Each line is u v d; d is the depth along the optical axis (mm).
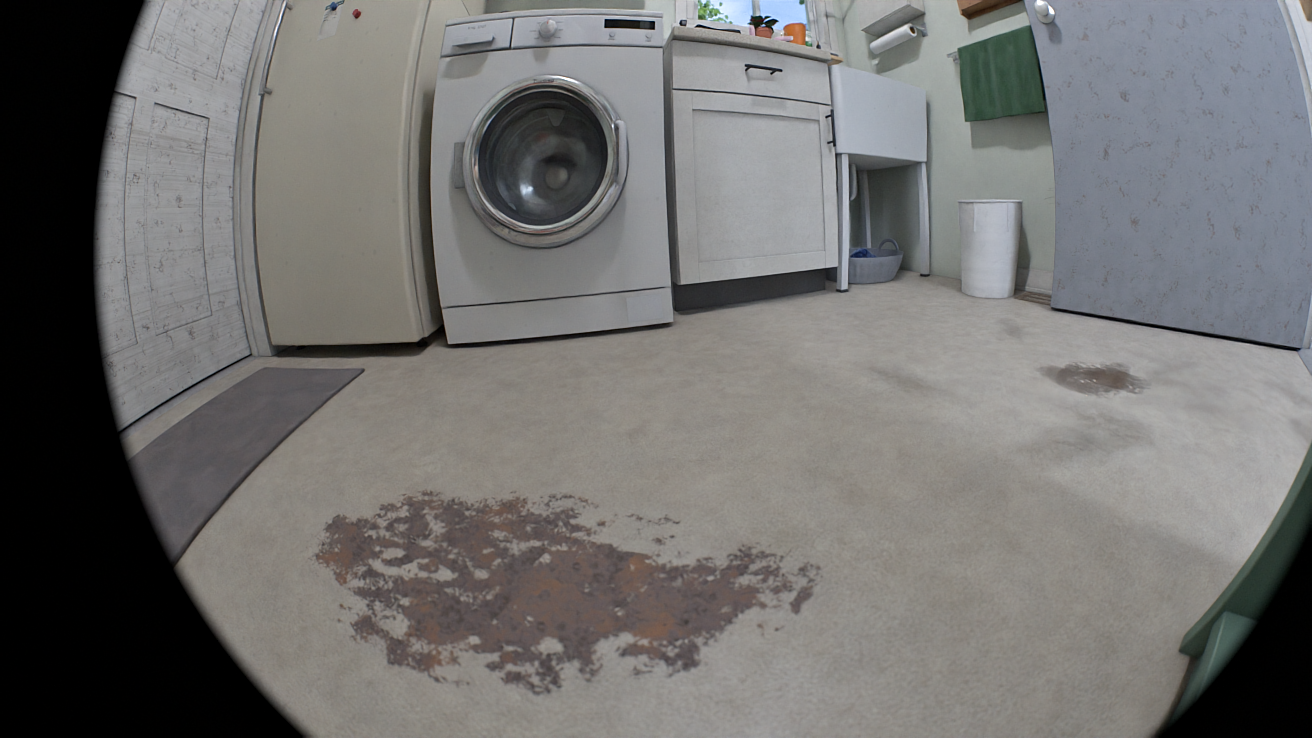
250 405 233
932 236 1574
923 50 1440
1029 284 1098
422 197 792
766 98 1159
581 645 155
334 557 122
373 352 683
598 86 881
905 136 1403
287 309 499
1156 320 517
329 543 133
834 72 1241
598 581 226
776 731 92
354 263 612
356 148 586
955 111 1351
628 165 936
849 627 175
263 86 347
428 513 250
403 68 616
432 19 691
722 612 203
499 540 248
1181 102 376
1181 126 395
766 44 1115
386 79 599
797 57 1190
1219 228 324
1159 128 462
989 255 1059
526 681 108
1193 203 398
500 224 780
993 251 1048
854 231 2063
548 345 863
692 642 172
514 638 143
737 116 1134
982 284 1090
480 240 801
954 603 169
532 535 267
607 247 934
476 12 1053
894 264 1467
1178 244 453
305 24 412
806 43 1741
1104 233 672
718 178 1129
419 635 104
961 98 1307
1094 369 459
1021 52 924
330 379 463
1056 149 782
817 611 196
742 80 1121
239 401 217
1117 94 560
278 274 480
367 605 99
